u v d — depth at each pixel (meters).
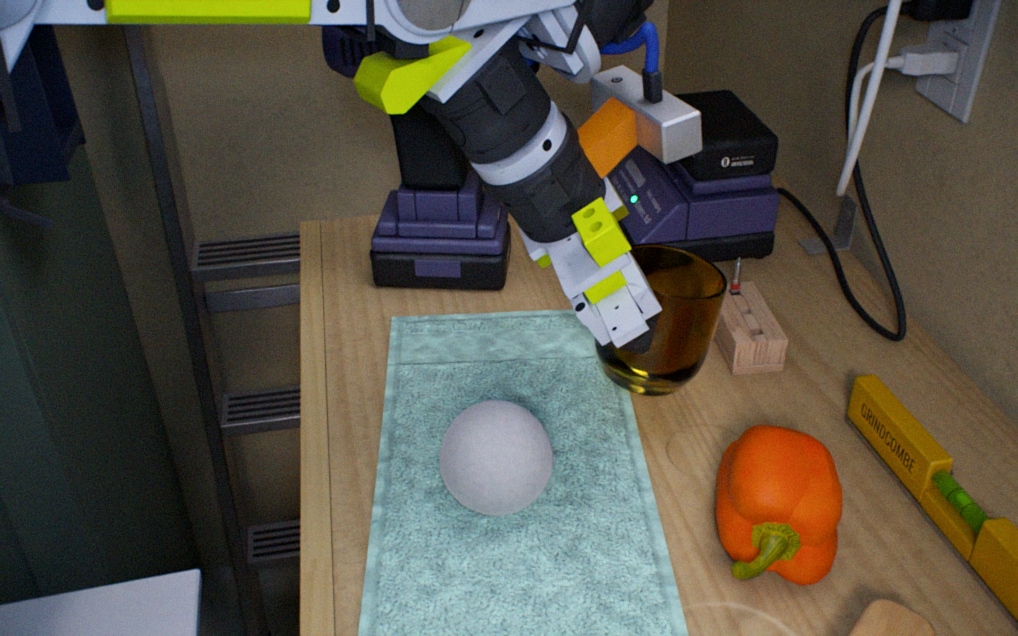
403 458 0.670
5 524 1.107
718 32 1.176
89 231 1.275
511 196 0.546
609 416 0.701
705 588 0.578
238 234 1.420
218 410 1.380
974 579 0.581
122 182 1.348
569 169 0.546
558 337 0.783
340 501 0.643
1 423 1.023
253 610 1.510
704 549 0.603
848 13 0.875
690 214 0.844
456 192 0.817
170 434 1.597
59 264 1.137
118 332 1.358
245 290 1.384
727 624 0.557
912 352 0.766
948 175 0.755
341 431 0.701
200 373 1.338
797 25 0.973
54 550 1.130
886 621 0.515
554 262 0.561
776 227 0.935
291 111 1.332
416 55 0.470
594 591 0.571
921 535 0.610
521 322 0.802
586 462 0.662
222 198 1.385
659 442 0.685
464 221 0.826
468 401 0.719
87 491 1.145
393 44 0.463
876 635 0.508
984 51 0.692
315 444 0.690
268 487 1.696
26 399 1.012
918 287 0.812
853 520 0.621
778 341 0.732
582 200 0.558
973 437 0.684
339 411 0.720
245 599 1.499
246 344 1.527
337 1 0.427
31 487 1.075
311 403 0.728
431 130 0.787
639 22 0.559
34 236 1.063
